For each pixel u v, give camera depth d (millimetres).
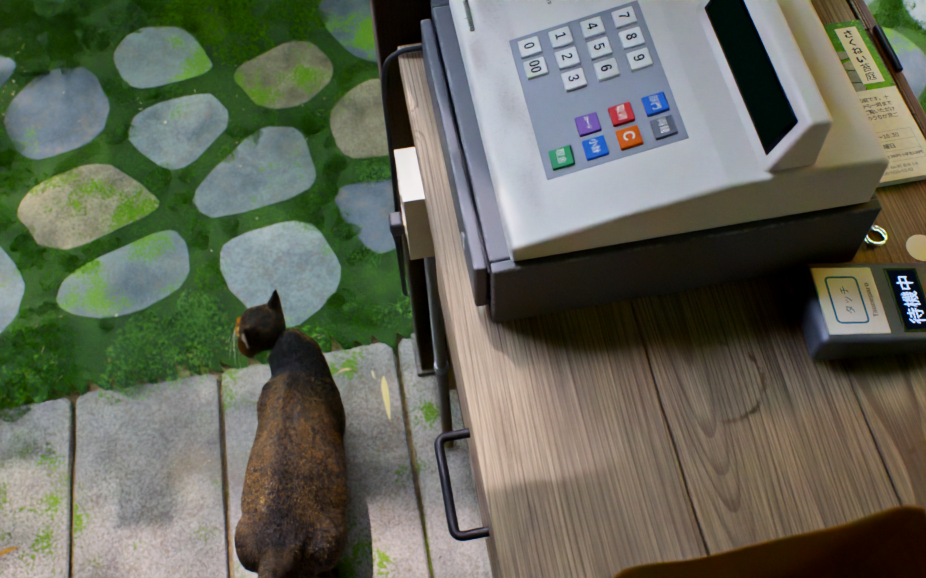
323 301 1921
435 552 1673
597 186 846
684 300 941
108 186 2071
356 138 2123
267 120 2154
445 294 957
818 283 898
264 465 1501
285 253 1979
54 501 1732
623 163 850
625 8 924
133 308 1922
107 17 2320
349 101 2175
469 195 908
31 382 1846
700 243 872
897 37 2238
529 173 868
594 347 918
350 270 1957
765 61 825
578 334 925
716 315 932
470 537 939
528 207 852
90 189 2068
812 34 898
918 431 870
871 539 557
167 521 1710
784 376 899
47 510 1724
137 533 1701
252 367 1856
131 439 1788
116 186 2071
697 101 862
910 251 962
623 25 916
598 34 919
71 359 1870
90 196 2059
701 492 846
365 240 1991
